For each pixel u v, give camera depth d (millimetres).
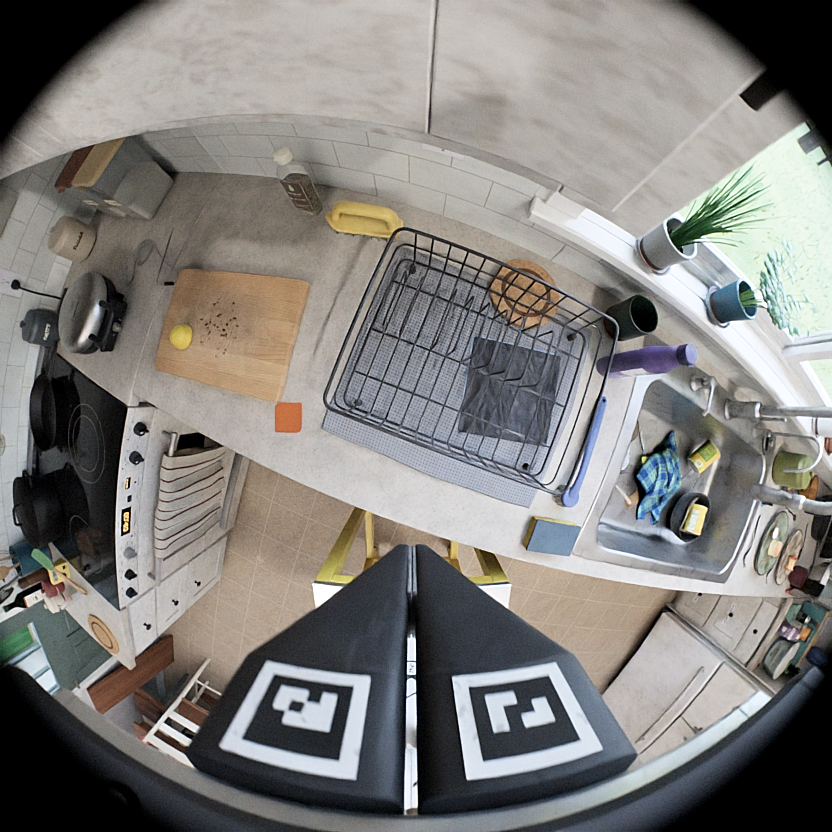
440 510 560
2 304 326
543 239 493
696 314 397
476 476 556
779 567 567
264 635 1490
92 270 543
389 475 558
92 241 523
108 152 302
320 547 1478
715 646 927
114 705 782
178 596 962
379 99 52
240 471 1341
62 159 309
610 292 549
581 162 51
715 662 801
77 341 448
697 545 731
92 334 467
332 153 430
